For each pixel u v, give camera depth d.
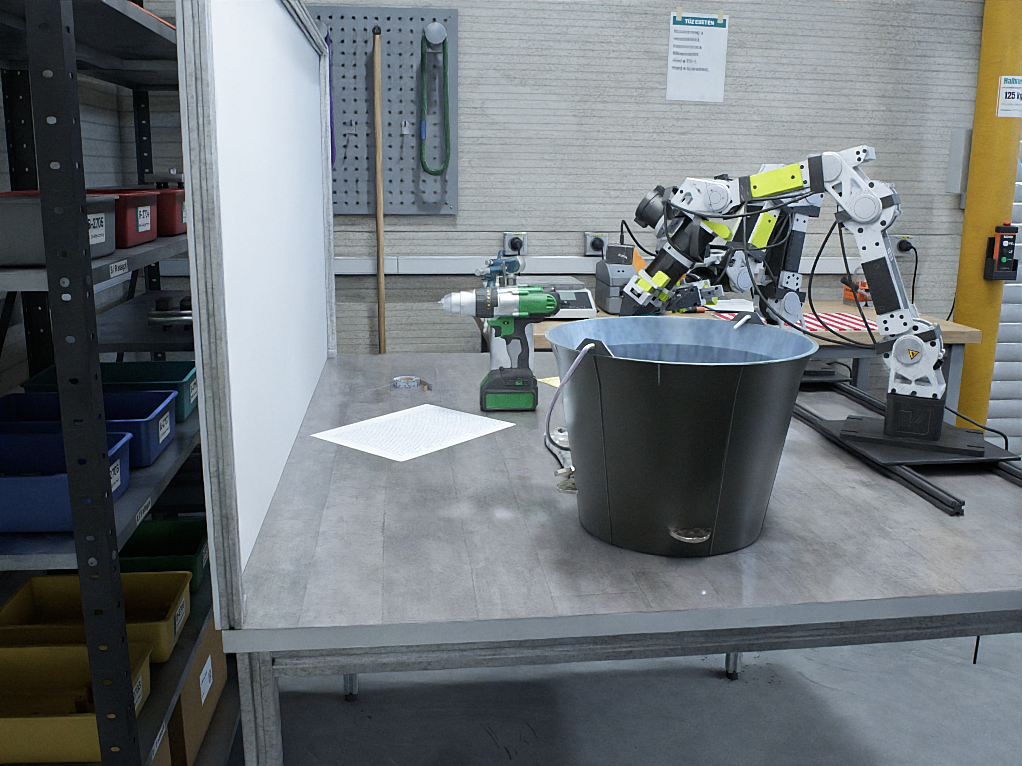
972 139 3.001
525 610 0.901
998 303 3.042
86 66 1.915
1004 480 1.298
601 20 3.064
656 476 0.997
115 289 2.903
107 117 2.831
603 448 1.021
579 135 3.141
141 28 1.501
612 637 0.914
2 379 2.046
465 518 1.142
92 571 1.145
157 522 1.973
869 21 3.173
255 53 1.107
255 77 1.106
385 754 2.109
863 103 3.236
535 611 0.899
